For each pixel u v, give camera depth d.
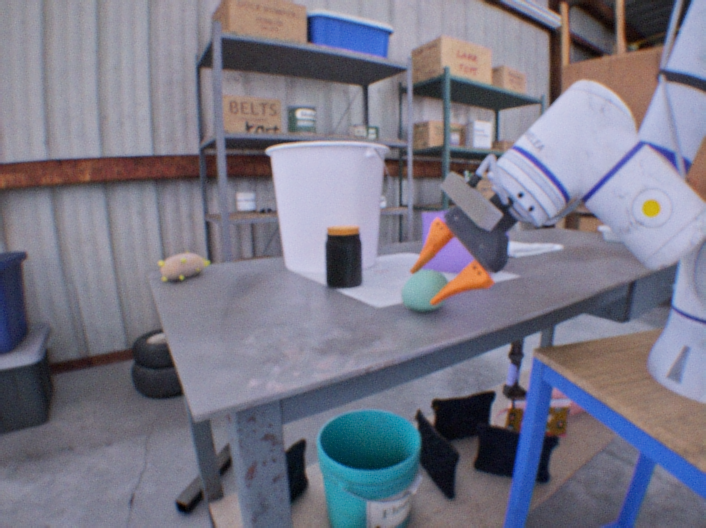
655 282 0.901
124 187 2.152
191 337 0.456
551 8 3.940
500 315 0.517
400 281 0.720
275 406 0.375
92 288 2.156
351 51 1.998
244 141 1.914
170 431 1.590
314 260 0.797
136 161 2.155
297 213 0.780
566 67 3.854
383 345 0.427
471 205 0.429
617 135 0.379
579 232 1.543
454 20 3.225
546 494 0.932
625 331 2.599
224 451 1.396
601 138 0.383
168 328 0.487
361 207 0.784
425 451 1.034
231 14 1.703
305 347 0.425
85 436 1.510
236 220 1.851
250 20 1.761
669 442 0.401
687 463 0.375
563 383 0.609
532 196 0.425
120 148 2.096
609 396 0.507
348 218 0.775
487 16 3.448
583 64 3.681
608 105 0.377
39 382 1.539
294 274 0.801
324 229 0.773
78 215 2.046
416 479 0.834
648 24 4.766
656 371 0.541
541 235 1.430
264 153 2.573
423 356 0.482
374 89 2.935
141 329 2.357
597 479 1.224
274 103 2.100
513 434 0.983
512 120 3.880
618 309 0.854
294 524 0.878
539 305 0.556
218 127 1.713
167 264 0.737
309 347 0.425
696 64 0.394
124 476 1.291
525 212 0.450
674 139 0.402
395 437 0.962
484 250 0.460
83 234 2.078
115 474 1.297
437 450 0.981
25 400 1.489
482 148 2.679
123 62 1.999
